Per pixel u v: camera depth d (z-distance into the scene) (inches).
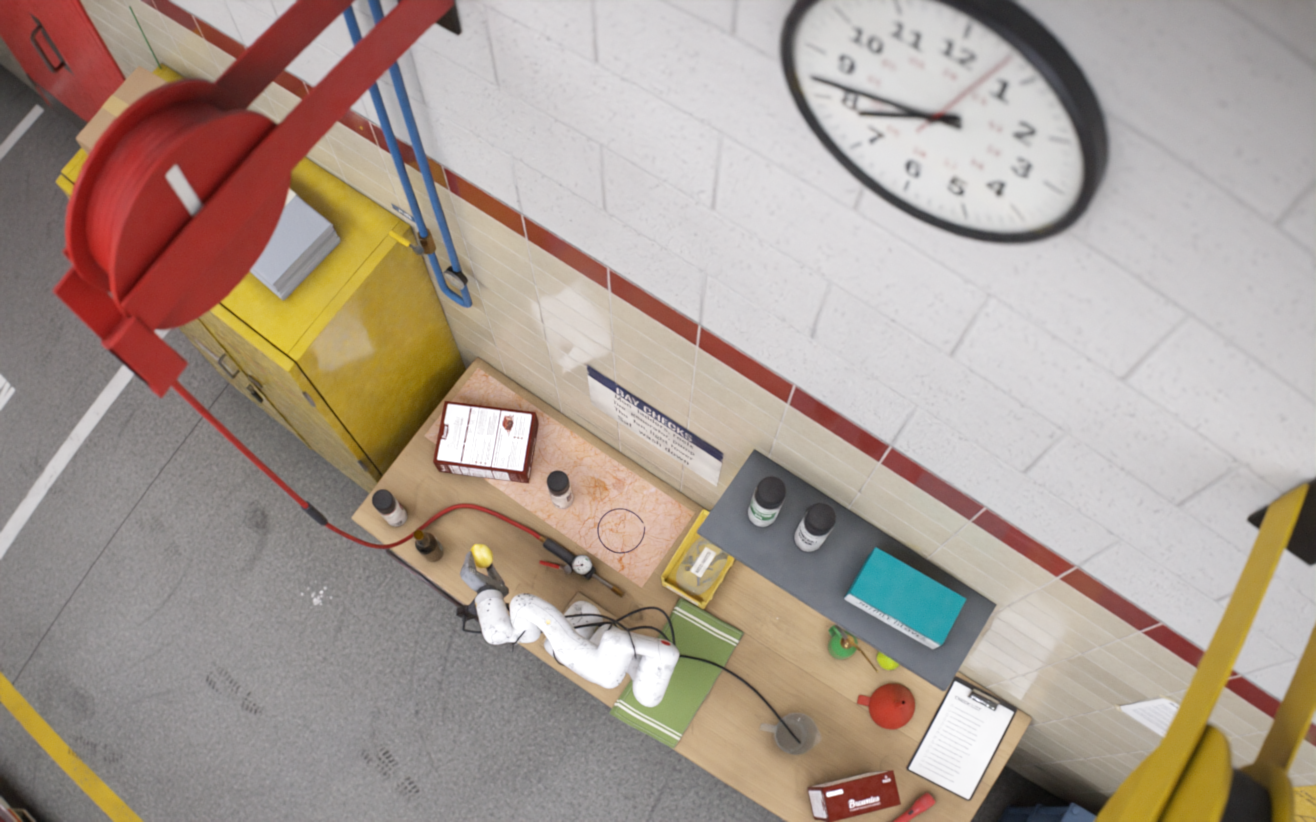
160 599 155.65
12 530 157.96
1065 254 50.10
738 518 97.98
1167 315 48.59
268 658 153.44
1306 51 31.48
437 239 106.40
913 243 57.68
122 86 104.32
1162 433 56.92
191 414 167.04
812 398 83.07
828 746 118.56
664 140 64.56
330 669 153.43
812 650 122.60
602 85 63.34
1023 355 59.80
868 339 69.80
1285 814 40.63
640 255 80.50
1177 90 37.24
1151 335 50.67
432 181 90.27
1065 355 57.08
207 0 89.78
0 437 163.83
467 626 156.89
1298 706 47.58
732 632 122.67
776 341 78.59
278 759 147.87
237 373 135.61
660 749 151.39
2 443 163.46
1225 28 33.25
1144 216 44.28
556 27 60.71
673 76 58.09
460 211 95.68
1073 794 142.07
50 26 134.91
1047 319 55.48
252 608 156.11
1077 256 49.62
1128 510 66.48
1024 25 38.67
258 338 102.70
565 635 103.47
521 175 81.29
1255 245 40.91
